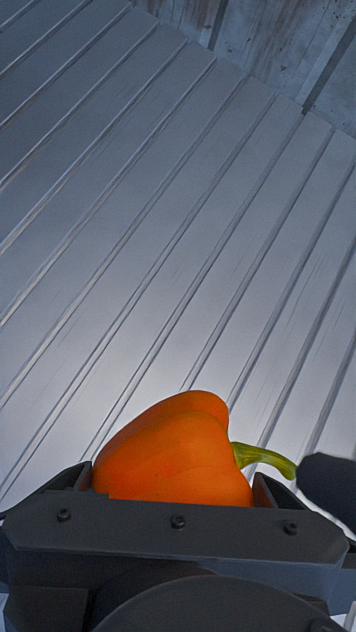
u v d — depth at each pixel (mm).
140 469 203
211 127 675
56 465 468
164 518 147
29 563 149
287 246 627
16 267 533
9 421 473
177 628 73
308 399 554
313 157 697
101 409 498
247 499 205
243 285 604
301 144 700
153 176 620
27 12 674
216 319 565
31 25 667
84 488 202
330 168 695
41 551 134
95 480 210
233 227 633
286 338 577
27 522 141
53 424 482
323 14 739
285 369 562
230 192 638
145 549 135
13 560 149
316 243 640
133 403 507
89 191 590
